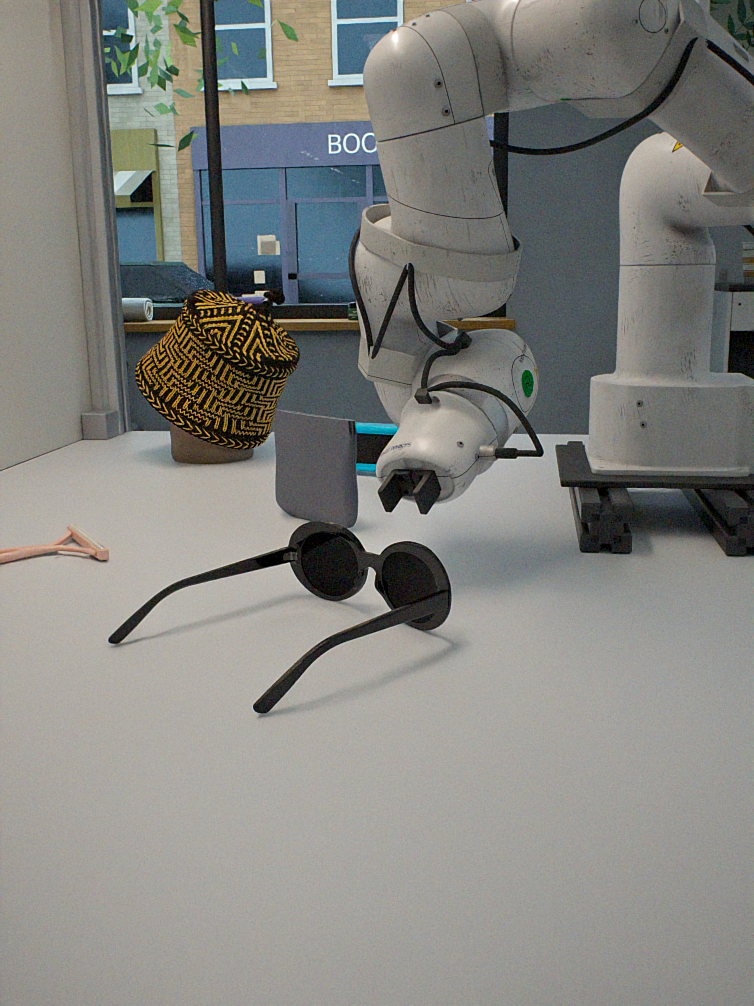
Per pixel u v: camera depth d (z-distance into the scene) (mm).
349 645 604
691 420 841
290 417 899
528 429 685
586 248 3226
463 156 686
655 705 515
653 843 392
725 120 687
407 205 704
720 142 697
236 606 678
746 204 759
